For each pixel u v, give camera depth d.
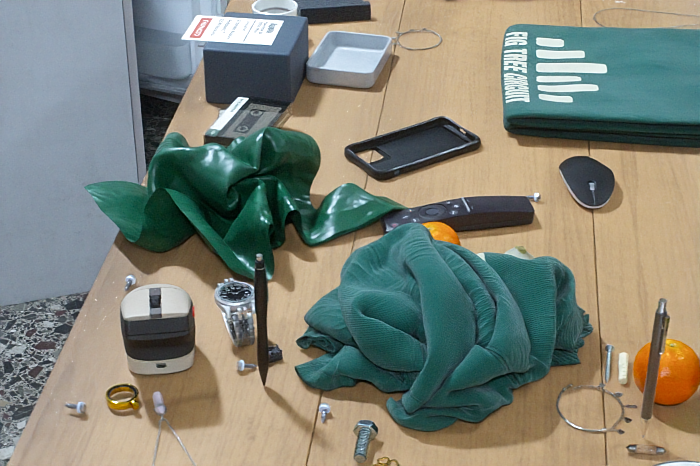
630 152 1.682
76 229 2.753
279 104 1.777
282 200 1.493
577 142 1.704
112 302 1.419
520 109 1.693
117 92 2.635
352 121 1.751
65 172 2.684
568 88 1.755
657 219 1.552
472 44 1.945
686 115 1.682
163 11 3.332
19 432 2.460
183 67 3.389
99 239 2.780
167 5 3.319
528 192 1.603
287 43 1.767
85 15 2.541
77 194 2.716
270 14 1.902
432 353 1.230
